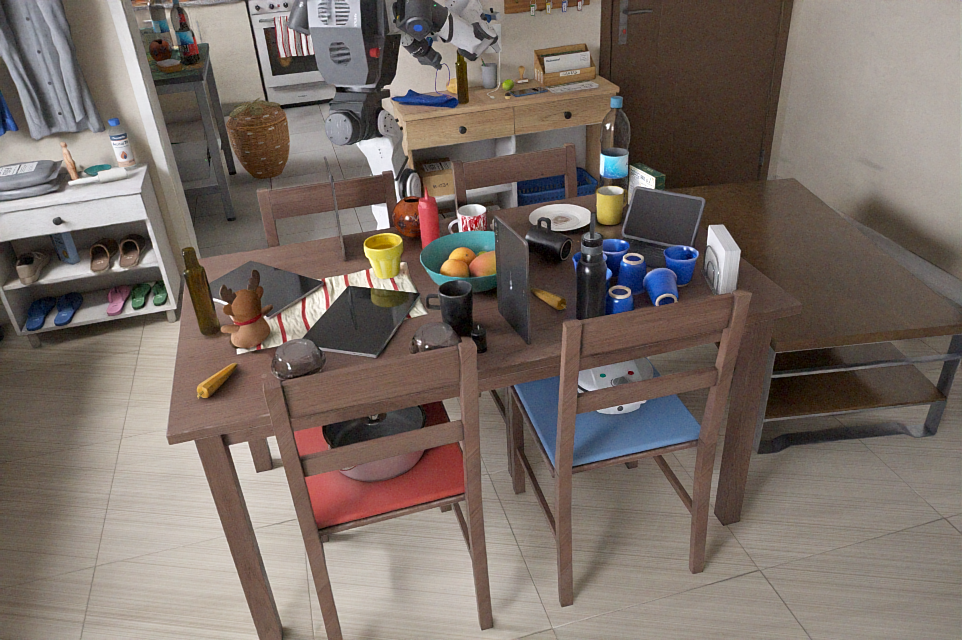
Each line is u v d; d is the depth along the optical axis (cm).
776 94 395.9
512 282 172.2
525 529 225.7
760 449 248.0
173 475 254.8
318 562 172.0
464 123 327.0
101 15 299.4
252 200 460.9
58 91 299.9
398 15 256.4
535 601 204.0
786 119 404.7
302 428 167.7
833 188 379.2
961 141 301.9
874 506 225.6
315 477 184.8
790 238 280.1
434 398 173.3
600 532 223.0
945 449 244.3
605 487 238.5
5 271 318.6
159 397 293.2
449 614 202.1
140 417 283.1
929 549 211.0
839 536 216.8
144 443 270.0
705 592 203.3
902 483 232.7
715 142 402.0
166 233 345.5
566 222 226.2
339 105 265.1
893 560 208.6
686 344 185.6
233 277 208.3
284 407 143.8
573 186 251.0
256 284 176.7
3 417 288.1
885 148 341.2
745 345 191.9
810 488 233.2
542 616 199.9
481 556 185.6
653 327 159.8
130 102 317.5
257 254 221.7
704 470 191.3
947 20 297.9
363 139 273.0
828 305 239.3
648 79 374.2
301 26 269.4
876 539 215.0
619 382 193.5
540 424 196.9
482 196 379.1
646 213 210.4
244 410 158.3
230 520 172.9
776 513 225.4
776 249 273.3
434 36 320.0
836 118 367.9
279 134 502.1
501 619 199.8
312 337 179.4
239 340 175.2
